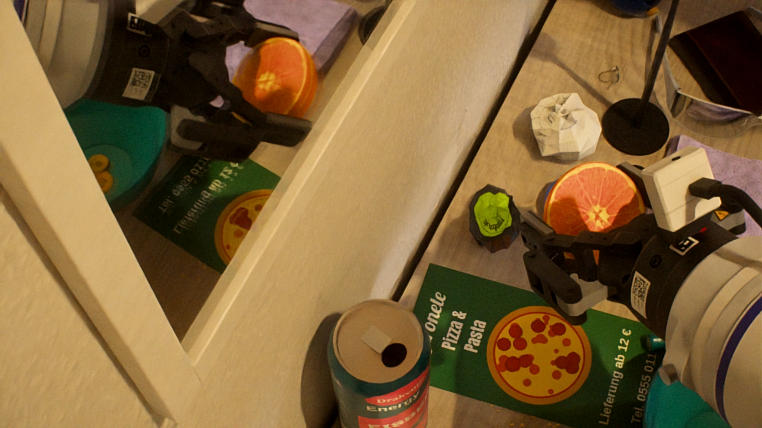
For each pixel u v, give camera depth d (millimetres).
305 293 636
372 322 667
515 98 941
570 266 682
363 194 670
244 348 568
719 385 527
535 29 1017
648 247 608
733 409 520
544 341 831
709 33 954
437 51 701
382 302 670
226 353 543
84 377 396
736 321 522
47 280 342
